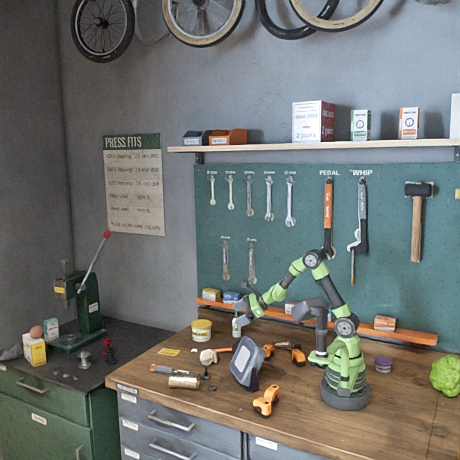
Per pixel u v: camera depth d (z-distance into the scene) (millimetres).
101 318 2750
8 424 2270
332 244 1988
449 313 1792
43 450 2151
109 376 1828
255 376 1658
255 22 2041
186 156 2335
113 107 2530
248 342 1735
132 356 2227
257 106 2096
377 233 1885
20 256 2533
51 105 2649
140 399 1771
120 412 1840
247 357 1697
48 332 2397
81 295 2404
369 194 1878
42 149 2615
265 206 2123
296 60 1973
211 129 2236
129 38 2208
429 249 1794
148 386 1743
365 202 1875
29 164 2546
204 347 2077
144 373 1846
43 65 2583
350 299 1985
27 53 2487
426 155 1772
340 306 1577
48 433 2108
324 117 1779
